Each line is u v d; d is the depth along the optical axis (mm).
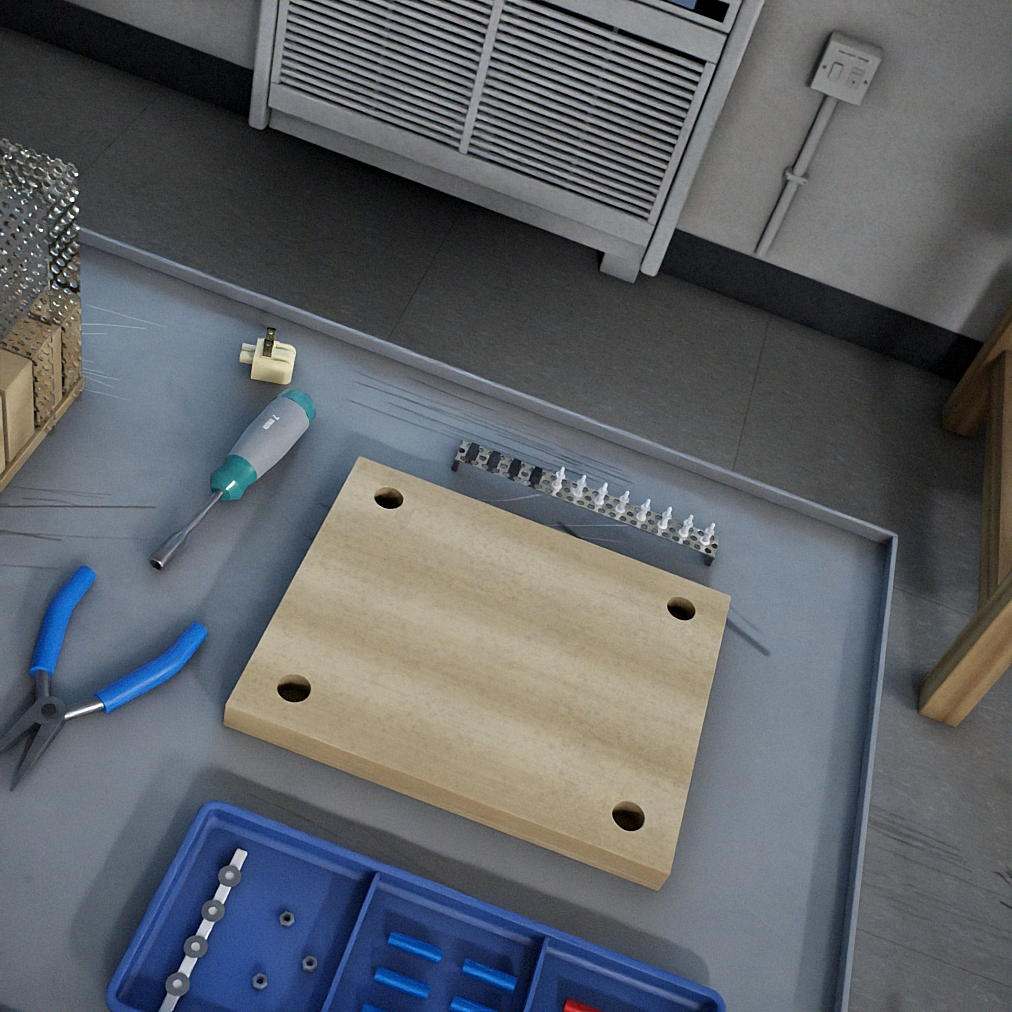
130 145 2429
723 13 1983
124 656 806
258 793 767
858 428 2385
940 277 2405
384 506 923
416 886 738
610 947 756
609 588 900
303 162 2516
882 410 2434
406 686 812
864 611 972
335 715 787
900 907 1761
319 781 781
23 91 2459
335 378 1002
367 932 726
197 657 817
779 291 2510
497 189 2292
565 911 764
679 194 2205
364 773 785
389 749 781
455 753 789
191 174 2415
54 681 784
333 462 947
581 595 891
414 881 737
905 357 2534
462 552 891
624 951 756
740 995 755
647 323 2440
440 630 845
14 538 842
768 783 854
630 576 912
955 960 1728
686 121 2115
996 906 1796
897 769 1908
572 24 2061
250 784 770
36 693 769
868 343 2535
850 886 812
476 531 906
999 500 2037
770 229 2407
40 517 858
